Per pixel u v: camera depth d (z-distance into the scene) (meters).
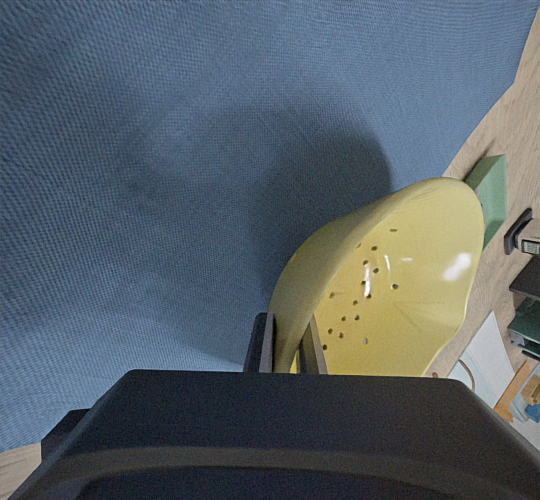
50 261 0.120
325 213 0.206
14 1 0.098
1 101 0.100
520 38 0.261
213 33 0.125
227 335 0.192
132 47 0.111
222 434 0.062
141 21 0.111
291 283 0.139
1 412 0.133
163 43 0.116
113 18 0.107
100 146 0.115
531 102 0.326
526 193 0.443
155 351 0.164
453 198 0.163
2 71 0.099
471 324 0.558
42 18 0.100
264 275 0.193
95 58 0.107
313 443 0.060
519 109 0.320
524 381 1.156
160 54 0.116
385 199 0.124
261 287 0.195
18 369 0.128
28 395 0.135
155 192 0.134
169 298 0.157
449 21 0.208
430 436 0.062
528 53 0.281
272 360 0.128
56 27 0.102
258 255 0.183
